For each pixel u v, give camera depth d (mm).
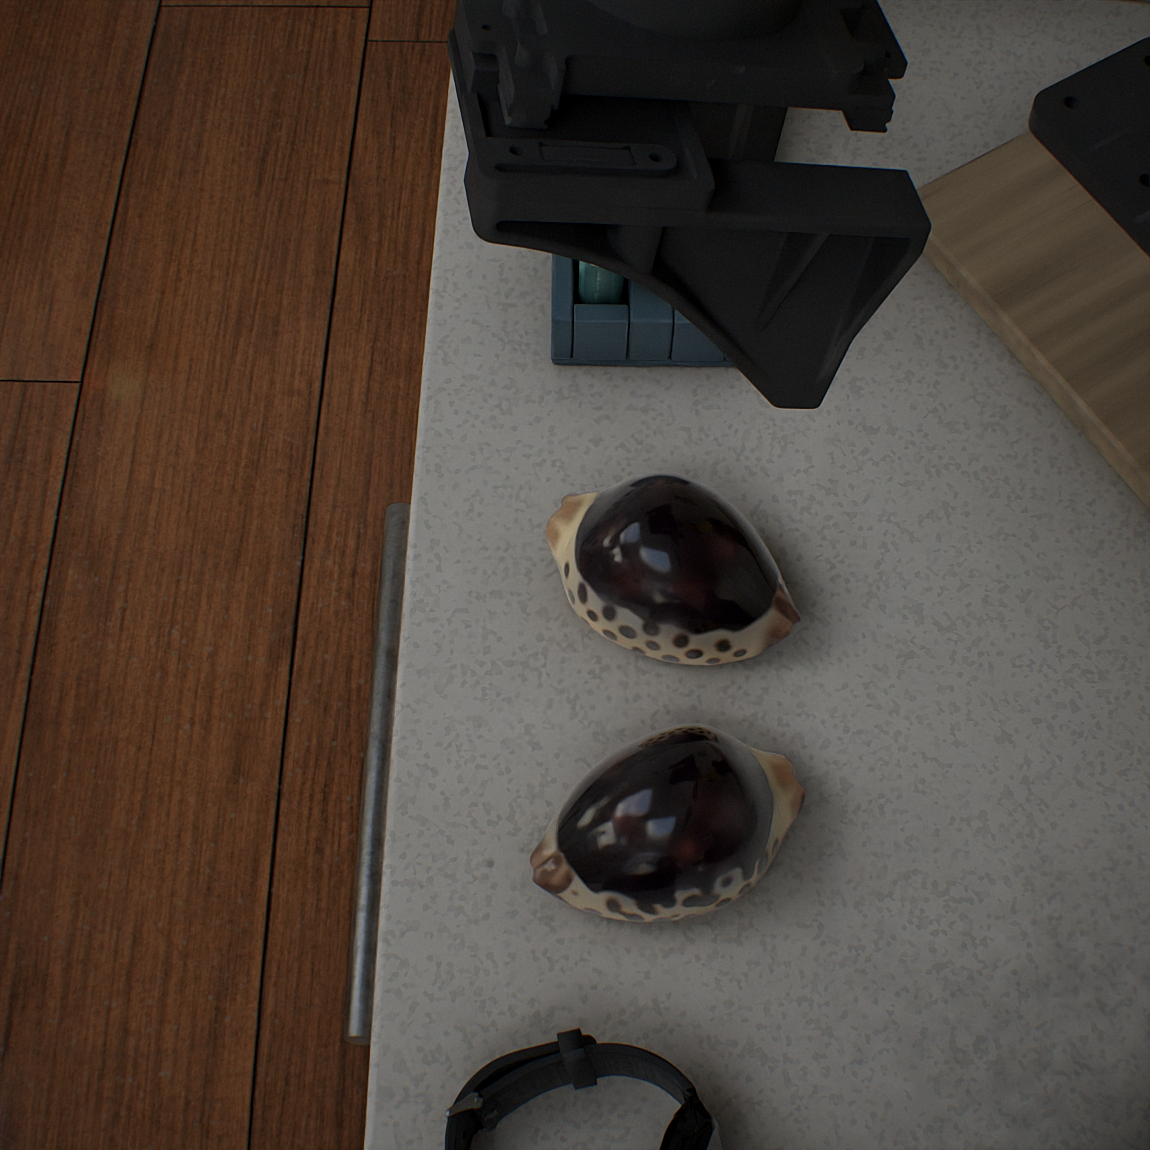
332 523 1622
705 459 650
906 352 672
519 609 623
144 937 1452
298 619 1580
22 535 1609
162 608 1581
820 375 508
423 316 1719
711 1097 552
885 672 616
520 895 580
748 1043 560
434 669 613
